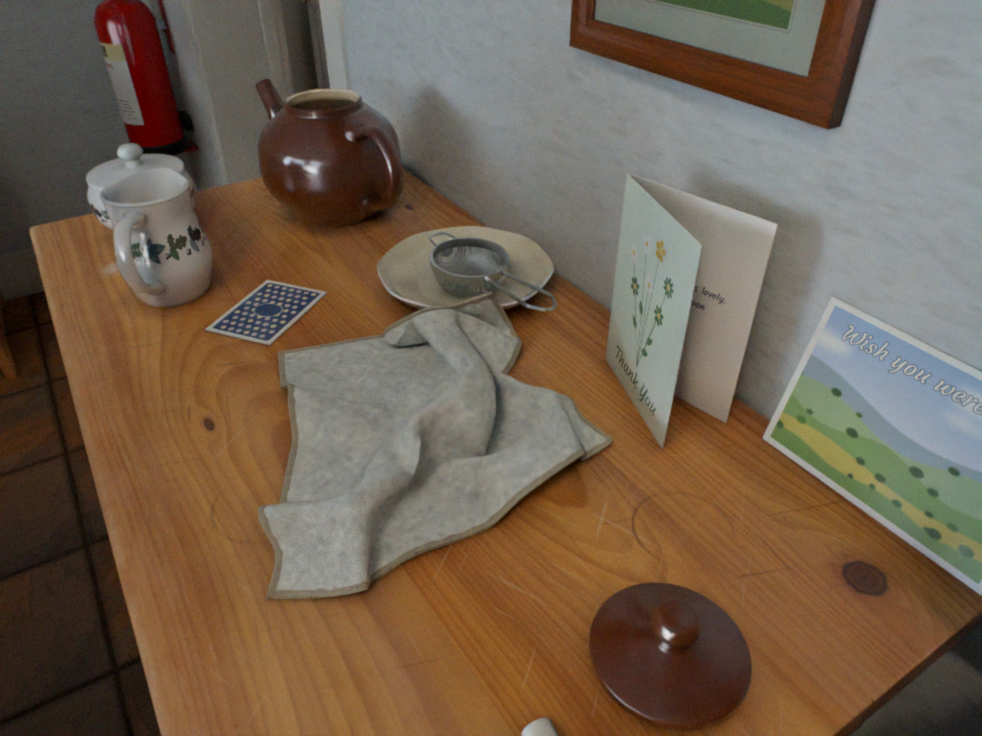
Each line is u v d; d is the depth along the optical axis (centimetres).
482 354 55.2
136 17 177.2
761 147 44.3
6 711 113.4
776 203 44.7
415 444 42.7
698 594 37.0
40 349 194.3
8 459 159.8
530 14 59.1
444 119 77.3
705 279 45.7
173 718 33.0
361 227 74.5
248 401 51.6
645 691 32.7
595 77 54.9
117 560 40.6
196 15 160.1
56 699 115.2
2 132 193.9
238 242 71.9
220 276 66.4
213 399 51.8
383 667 35.0
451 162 79.0
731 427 49.0
